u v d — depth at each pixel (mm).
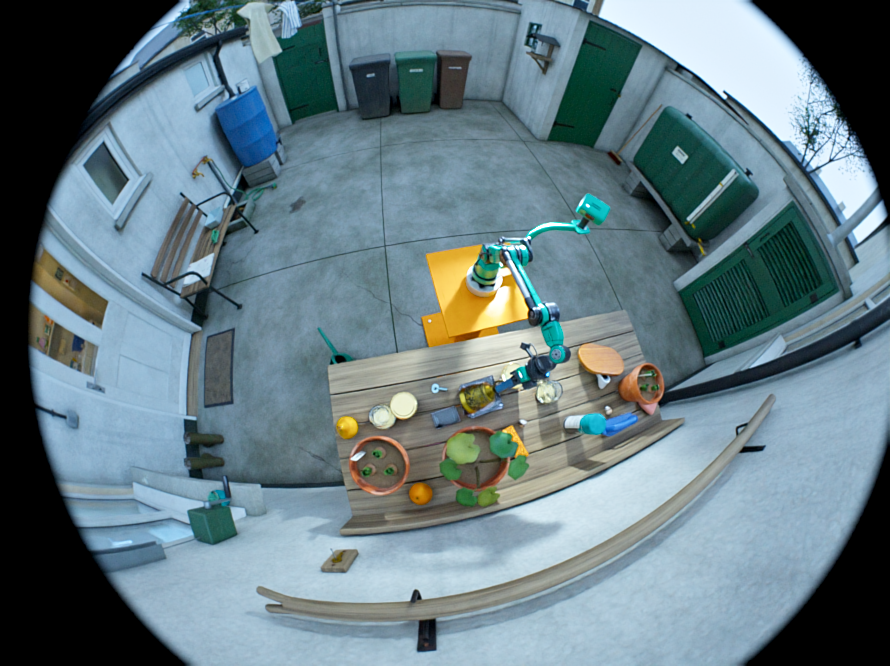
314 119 2941
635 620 110
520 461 537
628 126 2702
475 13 1807
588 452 786
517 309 1017
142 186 618
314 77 2256
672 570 158
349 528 530
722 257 1567
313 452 1400
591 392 867
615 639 95
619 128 2760
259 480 1250
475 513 580
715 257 1648
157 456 742
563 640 122
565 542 351
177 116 696
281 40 1362
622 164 3130
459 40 2282
